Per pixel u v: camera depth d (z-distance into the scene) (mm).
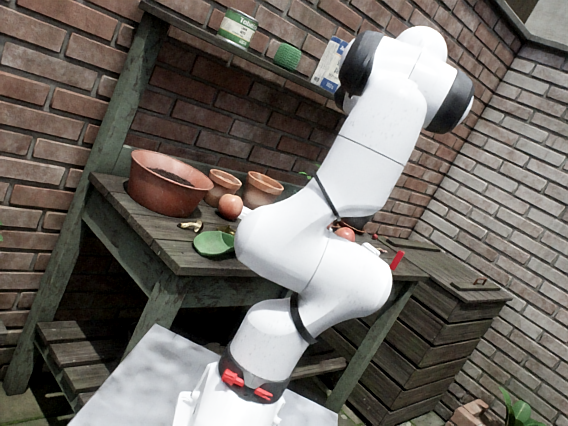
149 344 1018
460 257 2871
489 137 2836
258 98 1801
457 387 2820
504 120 2788
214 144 1781
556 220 2584
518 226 2691
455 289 2263
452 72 808
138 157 1455
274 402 847
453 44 2370
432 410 2903
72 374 1465
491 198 2797
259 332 811
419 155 2684
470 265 2839
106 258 1744
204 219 1510
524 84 2739
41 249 1569
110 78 1430
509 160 2751
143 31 1368
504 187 2757
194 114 1664
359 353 2198
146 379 921
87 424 771
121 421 806
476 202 2845
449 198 2941
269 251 766
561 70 2634
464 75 812
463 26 2357
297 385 2514
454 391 2828
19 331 1671
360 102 762
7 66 1258
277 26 1695
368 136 736
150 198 1369
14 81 1277
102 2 1315
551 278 2571
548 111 2648
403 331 2377
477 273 2806
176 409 872
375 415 2428
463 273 2643
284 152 2036
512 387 2641
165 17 1276
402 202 2840
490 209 2794
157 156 1521
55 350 1523
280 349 809
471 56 2526
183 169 1548
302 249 765
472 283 2437
